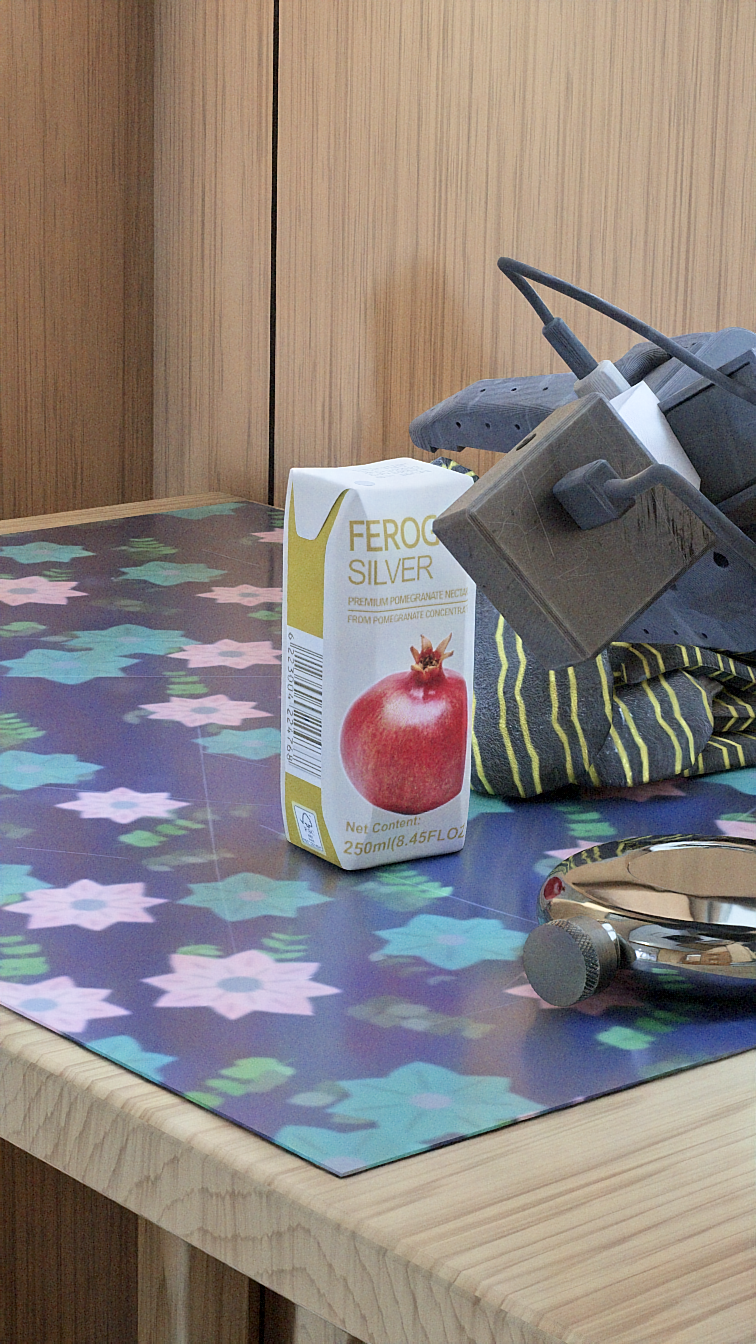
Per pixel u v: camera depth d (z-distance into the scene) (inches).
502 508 26.07
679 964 29.54
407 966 30.89
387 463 34.06
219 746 38.38
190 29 53.19
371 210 50.25
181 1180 26.96
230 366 53.69
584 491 25.71
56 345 54.01
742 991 29.63
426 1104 27.48
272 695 40.76
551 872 31.34
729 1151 26.76
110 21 53.37
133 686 41.06
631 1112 27.55
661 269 45.49
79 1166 28.18
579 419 26.38
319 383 51.90
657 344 27.44
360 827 33.48
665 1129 27.20
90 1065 28.38
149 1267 55.27
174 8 53.44
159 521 51.23
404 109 49.29
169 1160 27.05
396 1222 25.24
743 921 29.71
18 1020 29.43
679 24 44.51
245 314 53.16
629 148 45.63
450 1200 25.67
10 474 53.94
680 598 29.43
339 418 51.64
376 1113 27.26
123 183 54.21
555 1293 24.04
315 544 33.05
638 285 45.89
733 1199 25.80
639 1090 28.05
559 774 36.06
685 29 44.44
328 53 50.51
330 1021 29.39
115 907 32.45
